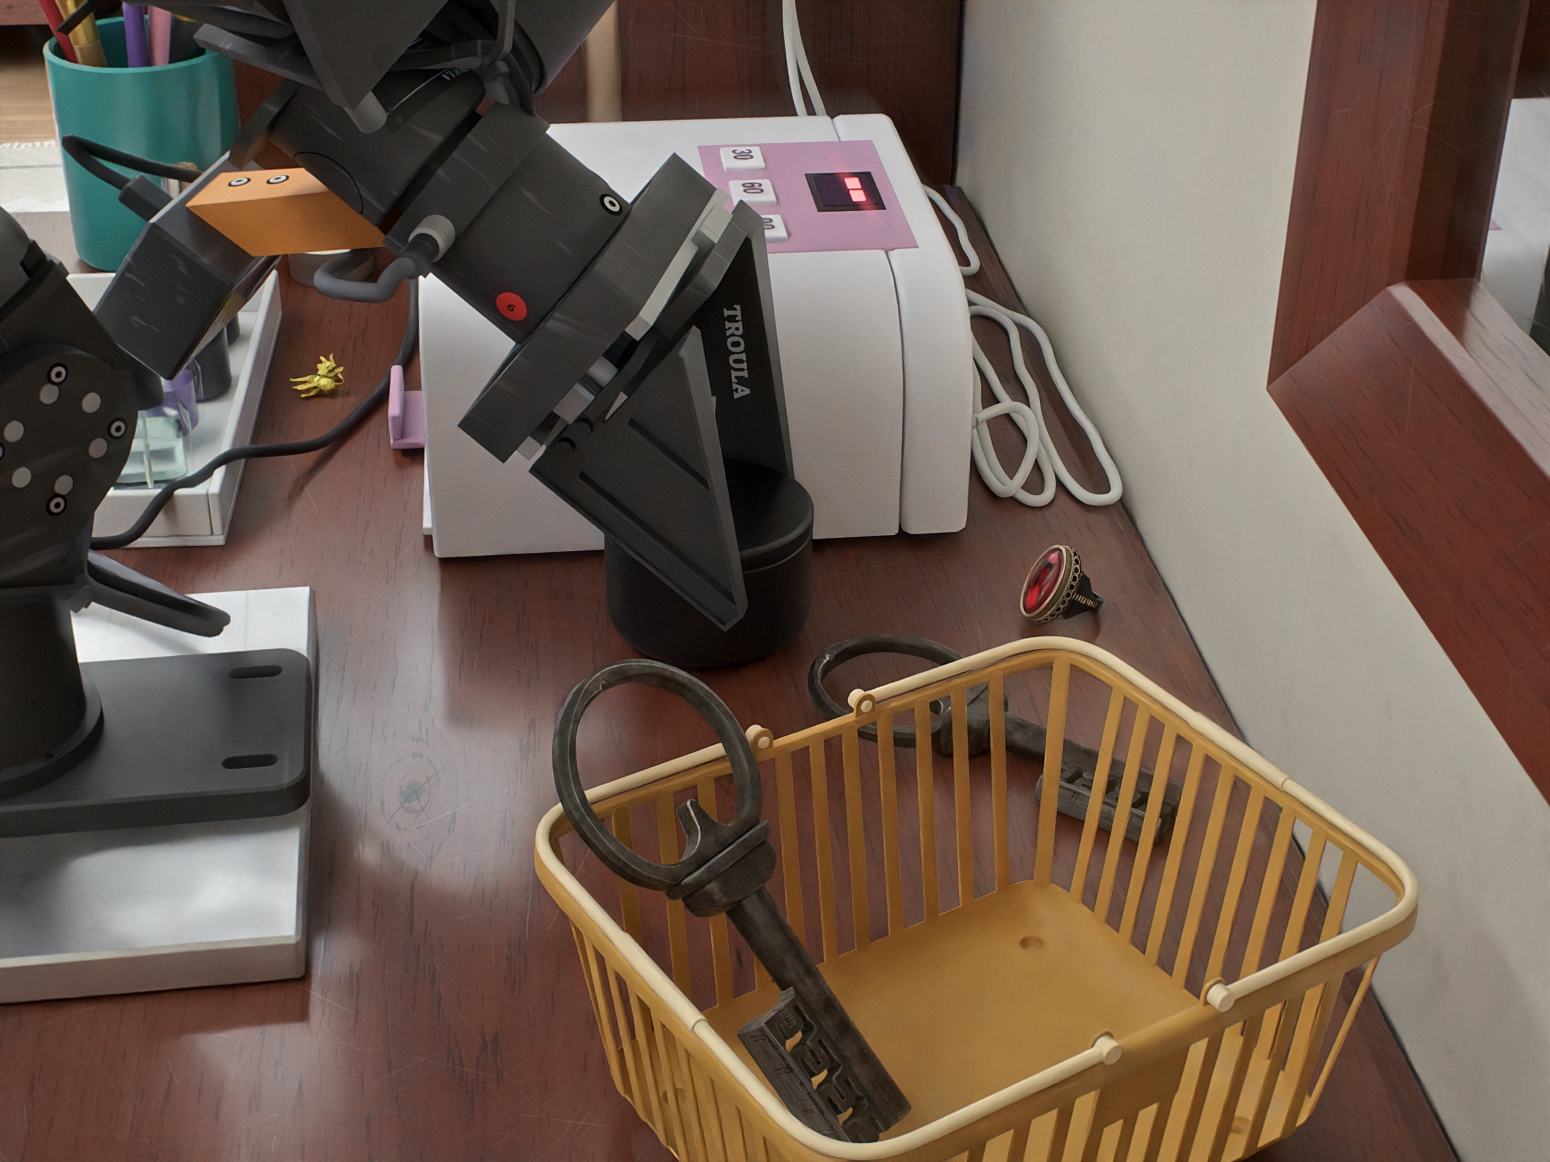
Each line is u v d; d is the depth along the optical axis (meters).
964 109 1.167
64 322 0.618
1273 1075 0.540
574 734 0.544
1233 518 0.756
